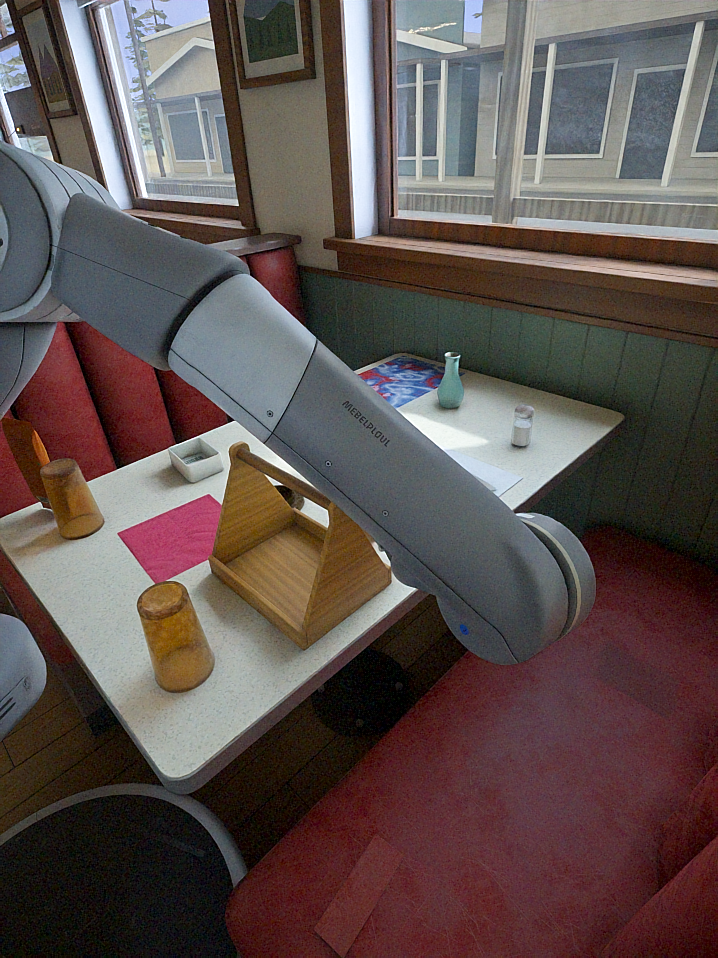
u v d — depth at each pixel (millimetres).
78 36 2415
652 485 1331
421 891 734
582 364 1333
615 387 1298
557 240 1354
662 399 1231
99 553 918
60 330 1393
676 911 475
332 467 328
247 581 832
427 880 745
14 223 308
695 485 1257
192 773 593
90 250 316
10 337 368
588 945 678
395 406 1350
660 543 1379
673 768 857
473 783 851
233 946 850
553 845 773
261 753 1389
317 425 322
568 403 1320
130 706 665
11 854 976
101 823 1013
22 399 1379
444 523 325
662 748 884
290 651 725
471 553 326
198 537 941
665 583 1196
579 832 786
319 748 1393
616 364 1272
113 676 704
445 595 345
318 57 1511
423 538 328
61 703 1542
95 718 1421
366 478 325
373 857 770
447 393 1299
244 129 1841
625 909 708
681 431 1230
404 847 780
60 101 2661
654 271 1153
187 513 1003
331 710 1471
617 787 836
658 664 1020
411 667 1590
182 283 311
